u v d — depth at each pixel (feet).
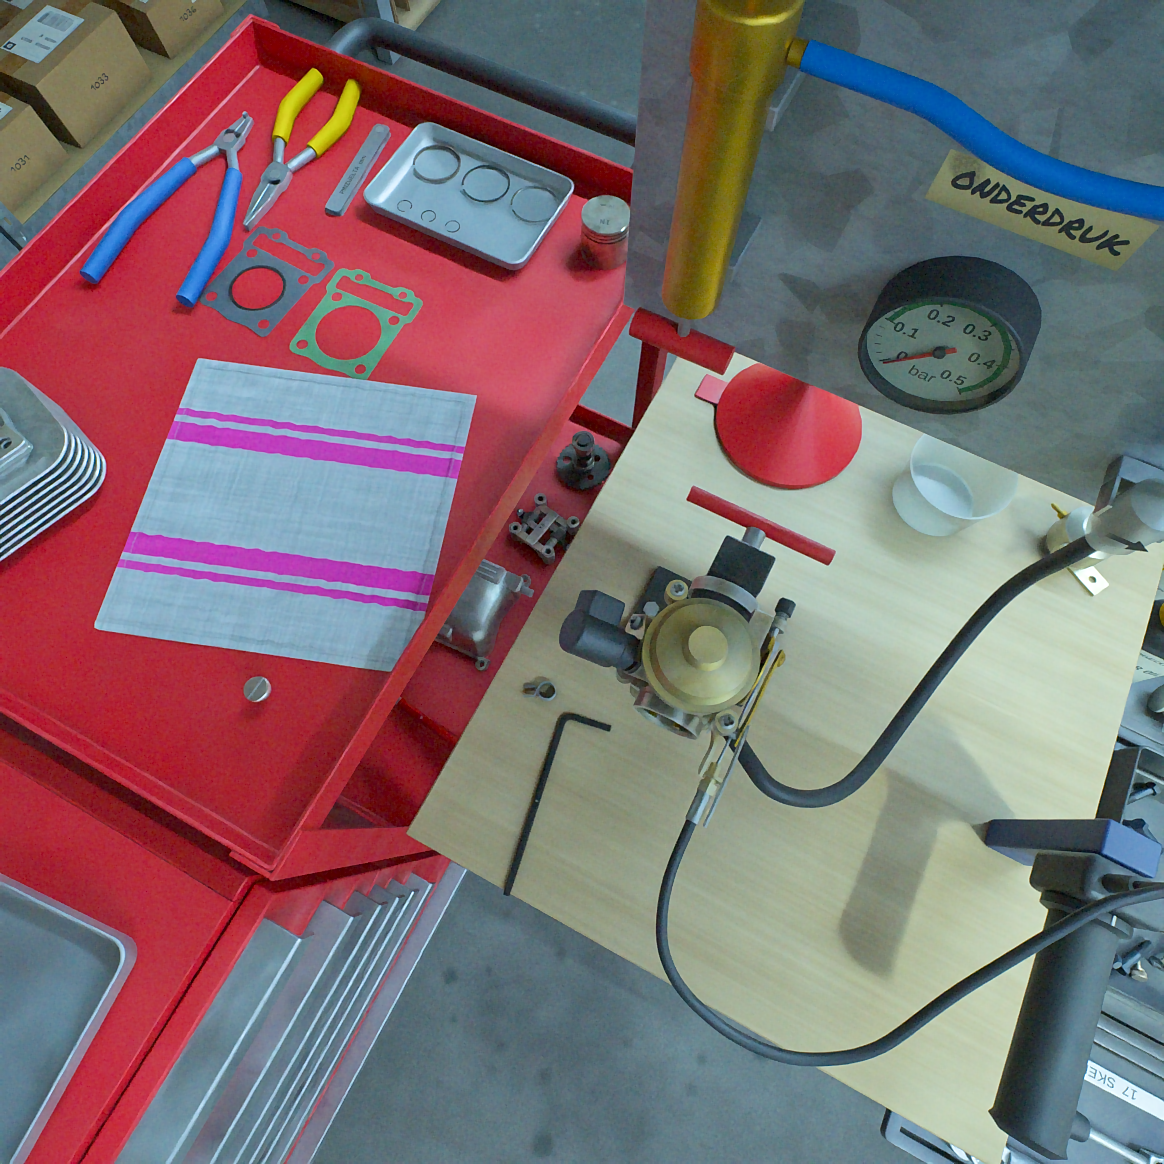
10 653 1.477
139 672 1.467
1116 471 0.983
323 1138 2.990
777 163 0.857
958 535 1.768
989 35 0.650
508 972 3.786
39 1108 1.160
